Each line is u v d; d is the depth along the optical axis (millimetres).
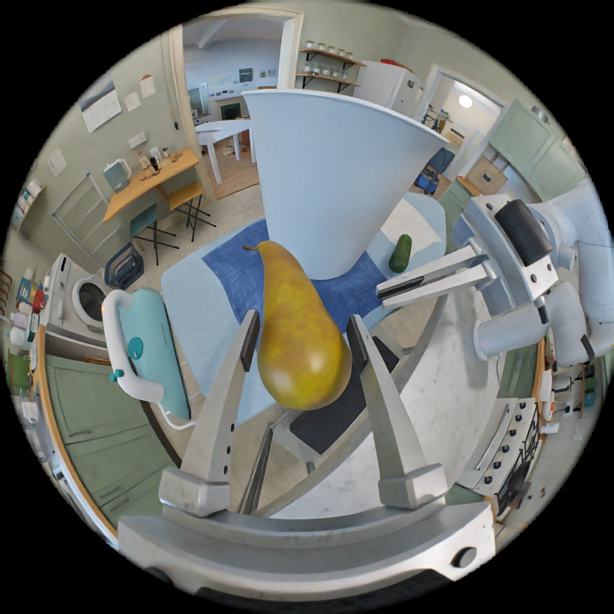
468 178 1004
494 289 77
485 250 73
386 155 98
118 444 330
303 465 864
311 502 173
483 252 74
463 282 79
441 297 388
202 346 272
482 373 289
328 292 337
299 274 109
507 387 536
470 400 262
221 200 1579
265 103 71
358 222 186
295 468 849
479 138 1487
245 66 1102
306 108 68
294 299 97
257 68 1278
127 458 322
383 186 133
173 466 576
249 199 1611
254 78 1560
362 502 175
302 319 90
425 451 218
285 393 80
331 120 75
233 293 313
